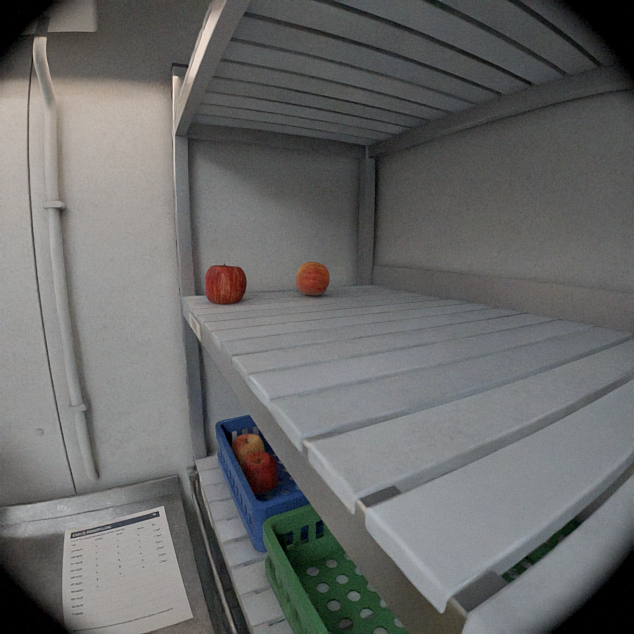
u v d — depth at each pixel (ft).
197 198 2.413
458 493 0.469
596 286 1.506
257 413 0.892
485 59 1.339
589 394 0.777
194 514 2.800
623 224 1.369
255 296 2.342
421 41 1.244
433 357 1.065
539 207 1.723
